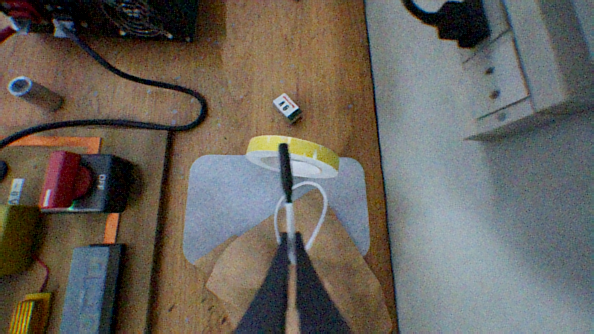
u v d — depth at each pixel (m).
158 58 0.369
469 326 0.212
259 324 0.098
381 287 0.325
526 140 0.168
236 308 0.299
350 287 0.305
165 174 0.325
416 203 0.293
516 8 0.147
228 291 0.271
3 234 0.243
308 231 0.322
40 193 0.290
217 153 0.346
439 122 0.255
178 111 0.354
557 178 0.149
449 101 0.241
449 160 0.240
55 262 0.276
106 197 0.260
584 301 0.134
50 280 0.271
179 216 0.319
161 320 0.288
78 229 0.287
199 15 0.397
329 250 0.323
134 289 0.280
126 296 0.277
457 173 0.230
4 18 0.352
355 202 0.353
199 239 0.313
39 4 0.298
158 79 0.361
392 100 0.353
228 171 0.340
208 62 0.379
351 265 0.331
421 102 0.286
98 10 0.310
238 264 0.277
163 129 0.337
